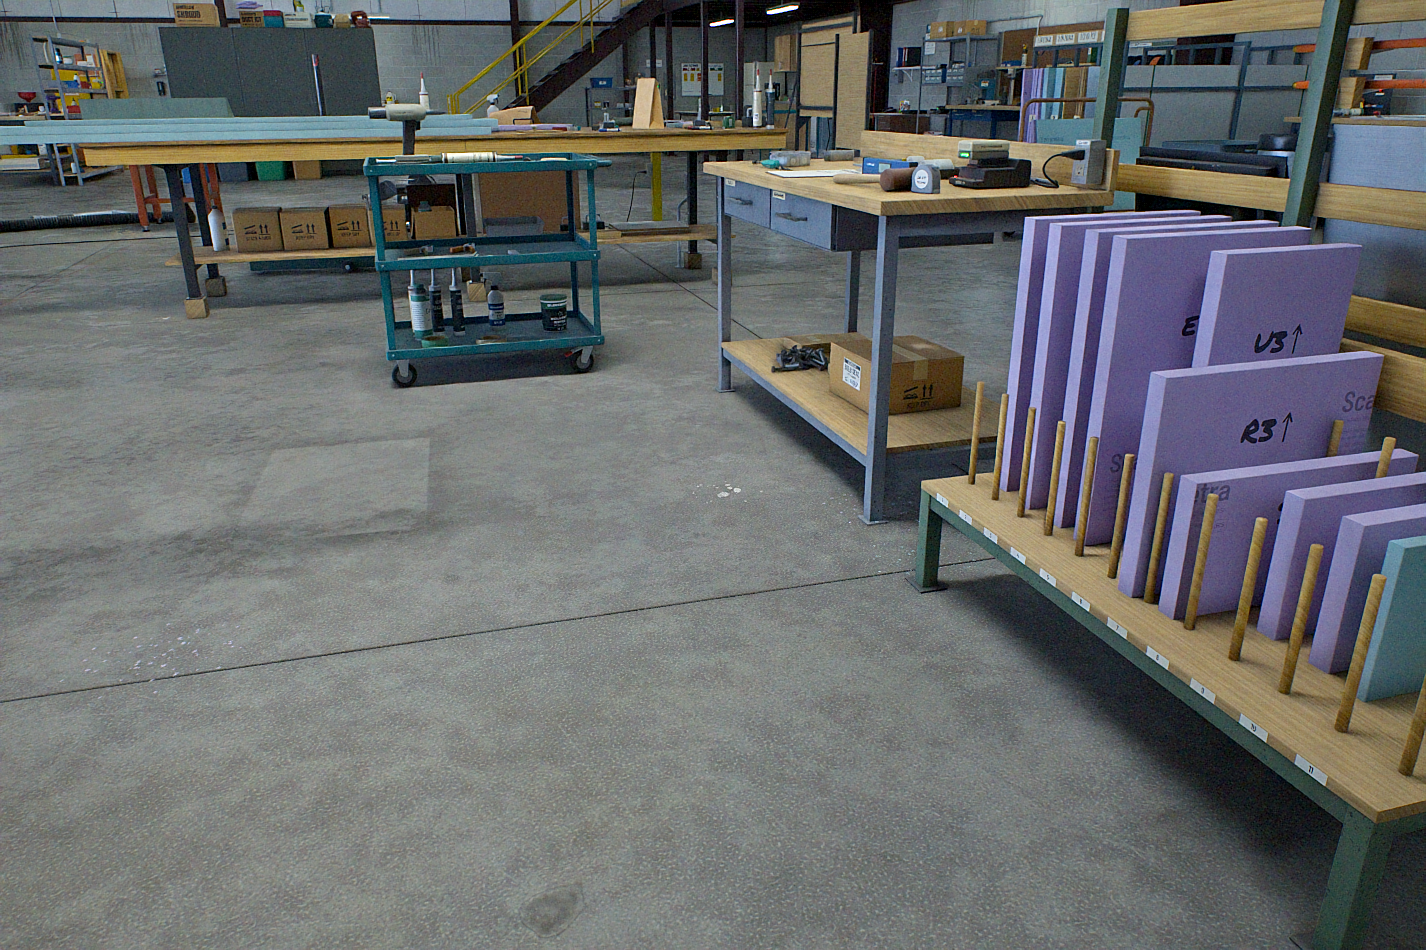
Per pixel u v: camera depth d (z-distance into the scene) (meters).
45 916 1.462
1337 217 2.137
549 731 1.874
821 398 3.180
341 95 14.448
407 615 2.296
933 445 2.776
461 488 3.031
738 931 1.424
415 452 3.340
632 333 4.957
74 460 3.296
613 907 1.468
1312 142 2.131
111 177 14.882
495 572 2.498
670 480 3.078
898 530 2.714
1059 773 1.746
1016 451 2.238
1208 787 1.707
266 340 4.886
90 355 4.635
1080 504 1.994
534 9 20.845
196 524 2.795
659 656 2.119
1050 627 2.218
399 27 20.126
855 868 1.537
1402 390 1.771
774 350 3.773
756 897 1.484
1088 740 1.833
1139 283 1.822
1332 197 2.143
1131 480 1.971
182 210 5.213
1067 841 1.588
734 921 1.441
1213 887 1.494
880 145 3.728
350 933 1.427
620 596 2.373
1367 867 1.293
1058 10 12.528
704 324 5.133
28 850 1.590
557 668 2.079
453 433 3.523
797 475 3.108
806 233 2.982
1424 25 8.158
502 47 20.769
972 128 14.667
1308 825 1.617
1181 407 1.677
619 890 1.499
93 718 1.926
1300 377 1.730
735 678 2.037
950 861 1.549
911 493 2.961
